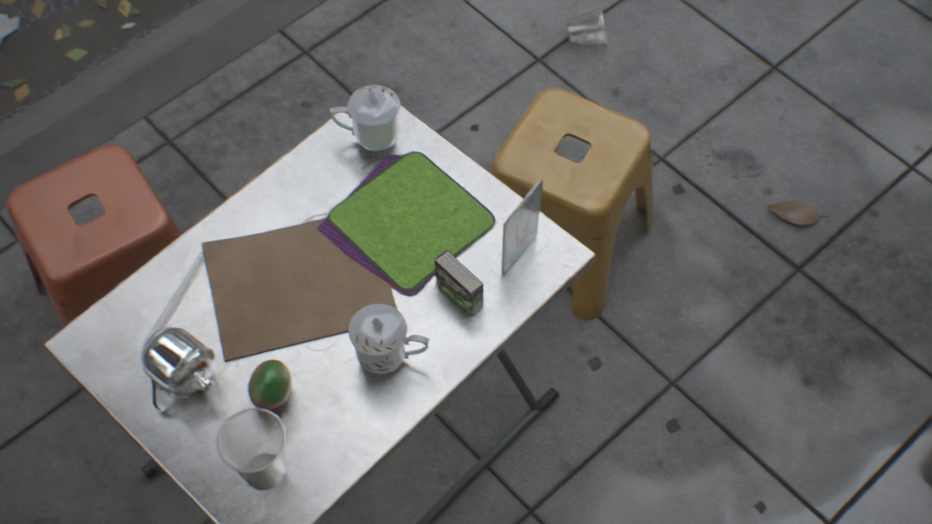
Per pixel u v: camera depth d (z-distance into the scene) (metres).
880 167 2.672
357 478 1.714
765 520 2.244
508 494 2.276
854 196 2.631
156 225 2.210
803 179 2.657
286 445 1.742
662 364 2.420
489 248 1.918
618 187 2.249
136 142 2.725
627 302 2.496
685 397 2.380
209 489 1.707
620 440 2.332
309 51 2.872
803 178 2.658
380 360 1.732
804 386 2.390
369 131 1.948
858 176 2.660
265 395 1.703
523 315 1.853
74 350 1.826
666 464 2.305
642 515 2.251
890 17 2.909
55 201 2.242
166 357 1.722
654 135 2.727
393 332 1.720
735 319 2.474
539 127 2.325
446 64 2.841
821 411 2.361
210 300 1.871
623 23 2.906
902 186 2.644
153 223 2.212
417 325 1.845
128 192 2.250
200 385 1.755
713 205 2.623
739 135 2.722
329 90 2.802
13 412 2.373
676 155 2.694
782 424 2.347
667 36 2.883
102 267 2.181
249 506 1.693
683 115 2.757
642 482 2.286
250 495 1.702
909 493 2.270
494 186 1.982
